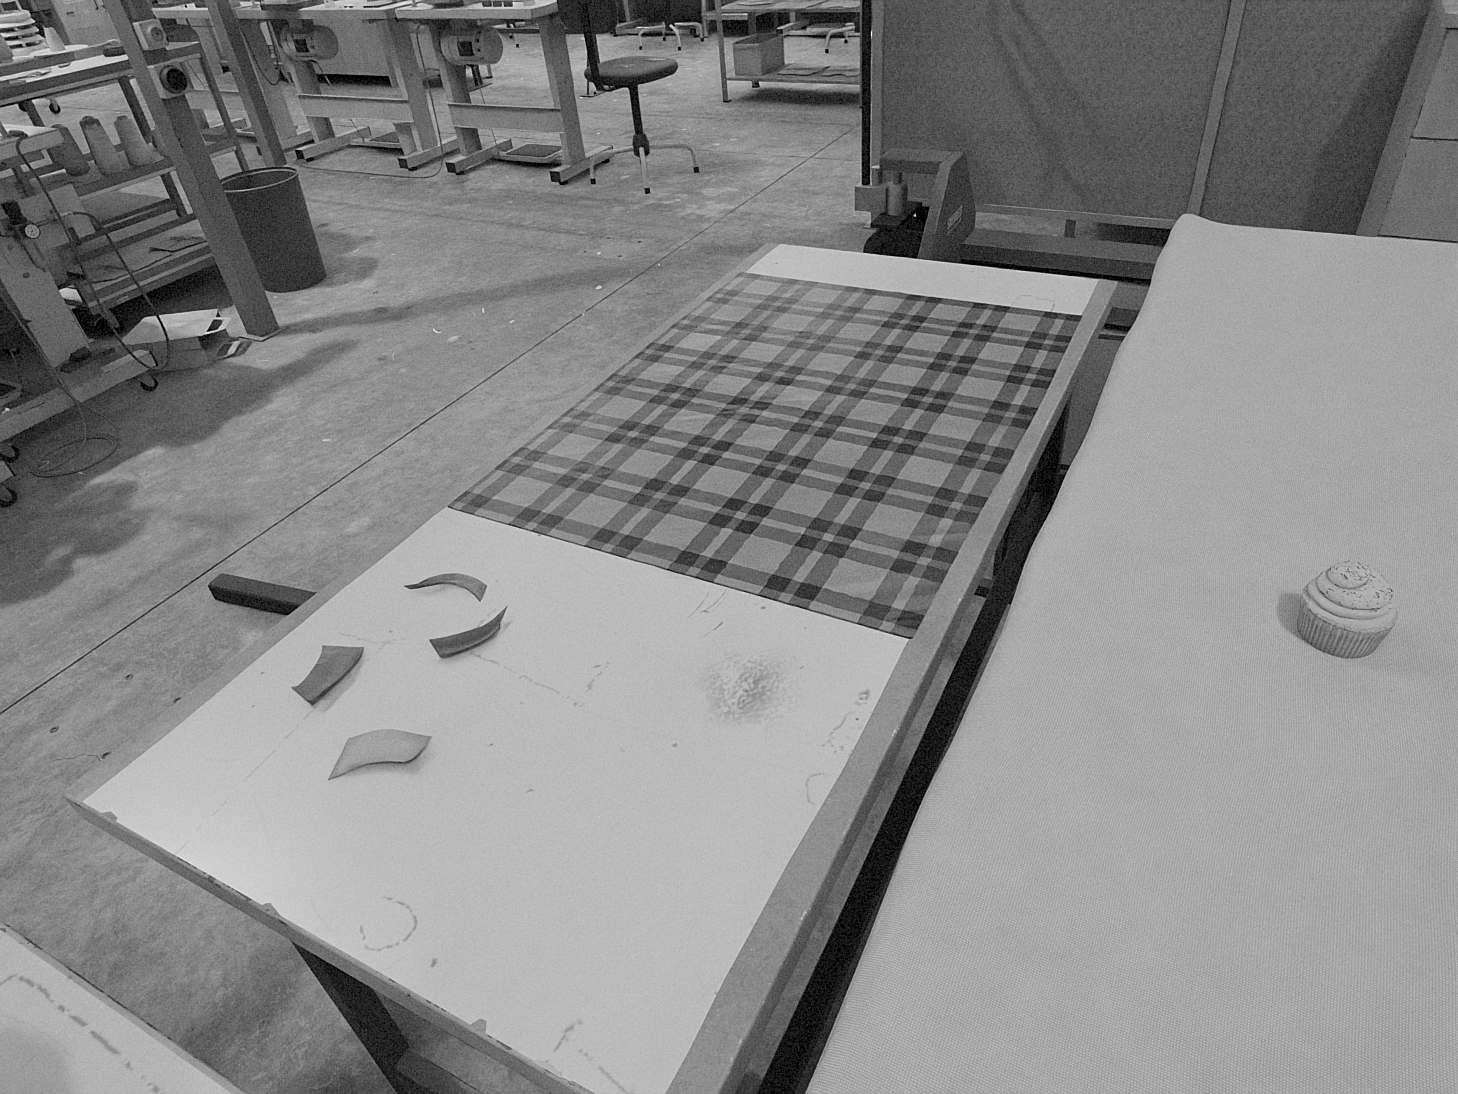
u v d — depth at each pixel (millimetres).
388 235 4070
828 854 609
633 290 3371
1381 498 834
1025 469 948
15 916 1490
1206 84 2922
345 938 587
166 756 720
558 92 4296
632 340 3034
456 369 2957
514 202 4319
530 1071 525
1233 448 913
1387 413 943
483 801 664
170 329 3139
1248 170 3002
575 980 555
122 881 1528
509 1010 543
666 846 623
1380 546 782
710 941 568
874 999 507
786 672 743
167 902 1490
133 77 7235
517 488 984
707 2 7509
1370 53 2694
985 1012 501
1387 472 864
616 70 4087
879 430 1025
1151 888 553
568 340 3070
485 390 2827
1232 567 774
